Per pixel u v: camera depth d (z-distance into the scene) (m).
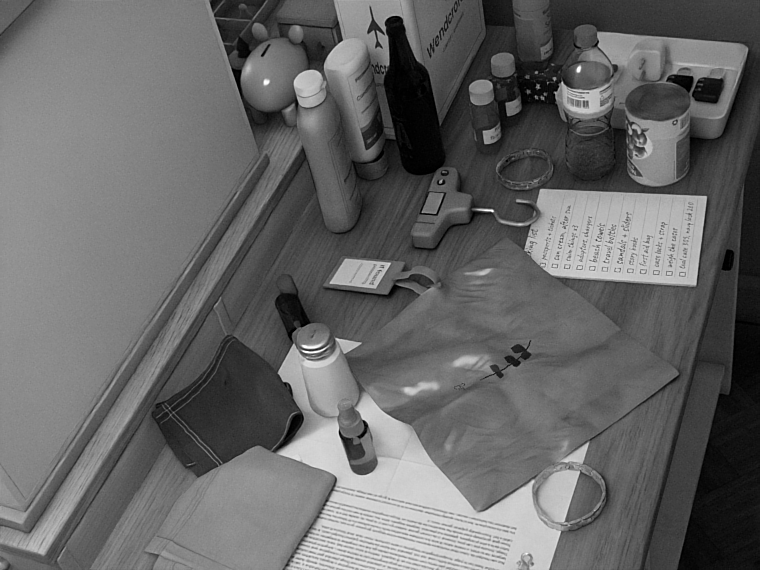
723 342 1.963
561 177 1.435
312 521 1.138
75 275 1.161
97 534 1.215
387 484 1.162
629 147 1.380
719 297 1.888
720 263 1.298
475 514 1.119
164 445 1.253
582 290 1.297
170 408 1.274
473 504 1.119
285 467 1.185
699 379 1.991
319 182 1.379
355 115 1.409
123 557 1.160
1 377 1.081
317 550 1.123
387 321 1.319
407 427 1.208
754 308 2.136
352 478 1.175
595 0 1.793
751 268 2.084
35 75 1.061
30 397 1.125
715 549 1.857
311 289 1.379
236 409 1.249
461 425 1.181
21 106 1.050
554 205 1.396
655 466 1.119
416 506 1.138
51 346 1.143
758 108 1.458
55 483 1.177
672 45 1.532
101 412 1.232
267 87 1.487
